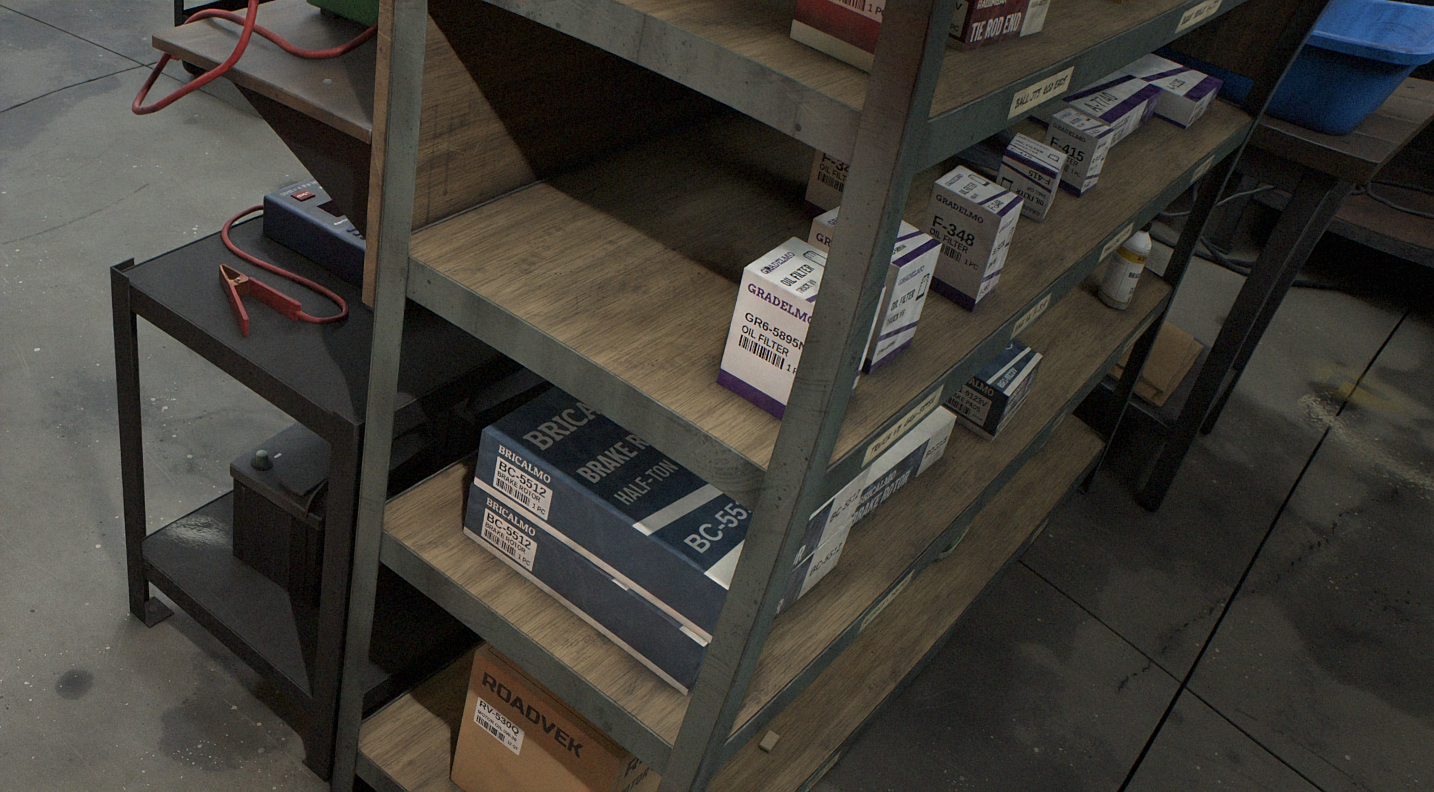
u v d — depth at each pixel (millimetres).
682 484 1404
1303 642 2182
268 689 2116
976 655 2157
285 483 1935
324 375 1614
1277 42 1769
